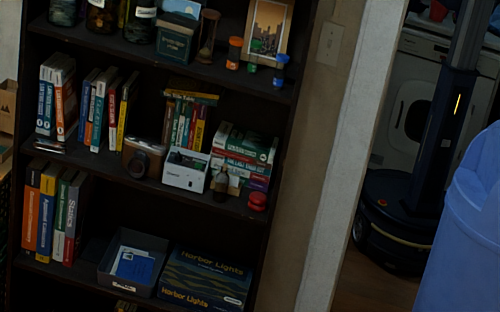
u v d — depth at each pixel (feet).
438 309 8.540
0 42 7.933
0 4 7.781
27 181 7.384
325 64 7.505
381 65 7.361
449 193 8.555
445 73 10.894
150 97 7.740
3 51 7.965
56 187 7.421
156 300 7.589
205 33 7.415
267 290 8.528
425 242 11.575
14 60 7.983
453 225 8.312
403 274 11.912
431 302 8.652
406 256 11.654
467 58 10.790
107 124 7.480
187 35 6.548
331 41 7.409
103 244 8.153
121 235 8.262
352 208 7.946
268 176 7.373
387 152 13.889
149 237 8.234
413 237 11.525
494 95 13.316
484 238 7.937
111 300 8.710
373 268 11.863
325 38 7.395
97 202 8.272
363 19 7.208
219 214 8.101
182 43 6.584
